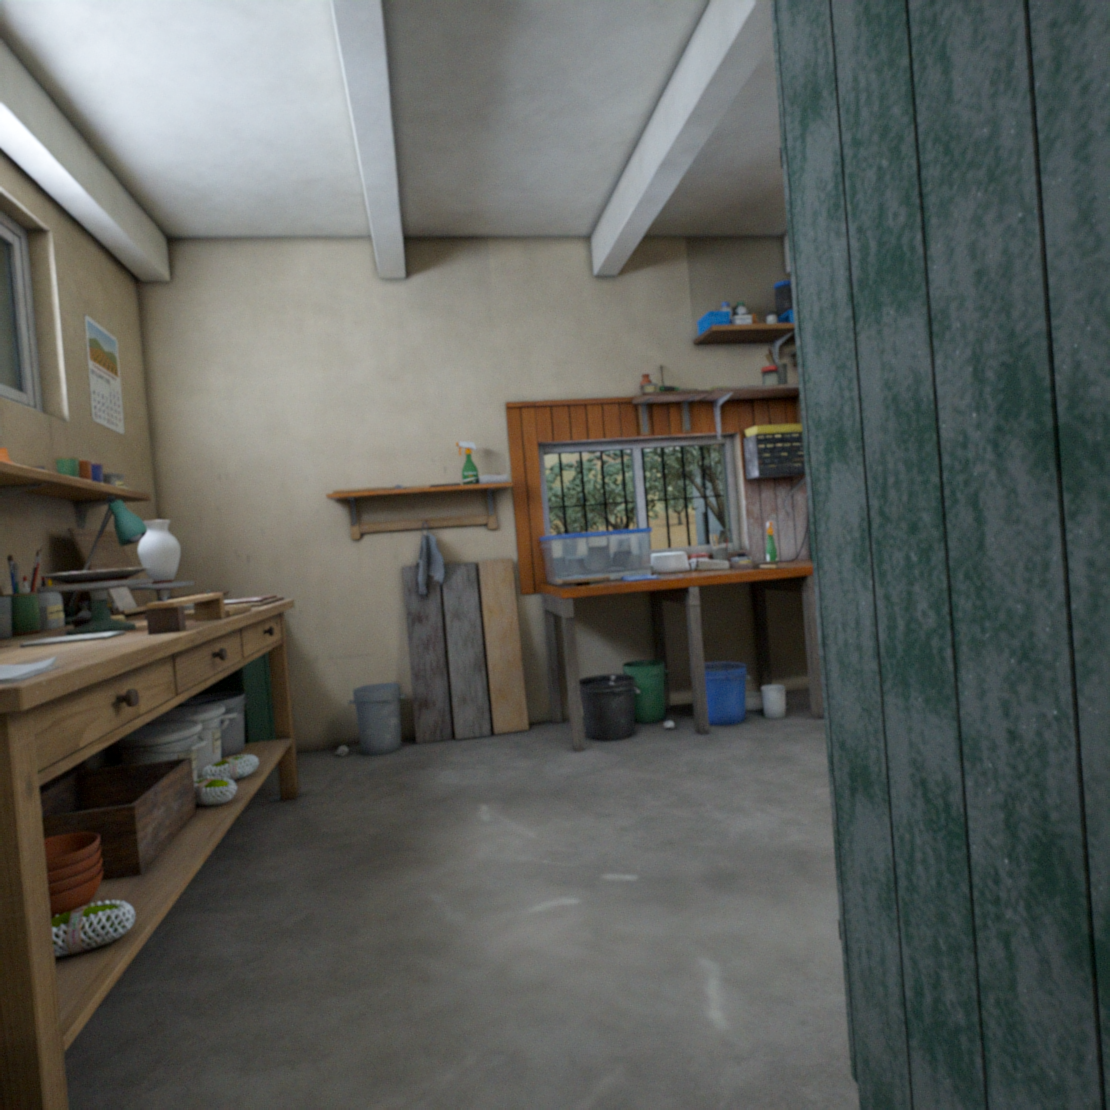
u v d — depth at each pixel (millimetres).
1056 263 578
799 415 4002
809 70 896
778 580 3670
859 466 861
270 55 2285
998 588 665
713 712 3430
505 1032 1373
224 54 2265
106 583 1792
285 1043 1392
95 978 1233
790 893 1807
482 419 3733
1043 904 644
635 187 3031
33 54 2199
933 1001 807
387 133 2396
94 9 2045
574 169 3131
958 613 719
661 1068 1247
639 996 1448
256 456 3534
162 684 1582
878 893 895
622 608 3867
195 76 2354
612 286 3857
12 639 1871
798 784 2563
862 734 901
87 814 1628
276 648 2843
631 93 2630
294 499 3566
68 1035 1088
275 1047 1383
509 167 3072
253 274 3531
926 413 740
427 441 3682
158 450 3455
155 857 1737
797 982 1452
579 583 3279
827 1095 1159
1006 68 610
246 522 3526
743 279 3991
